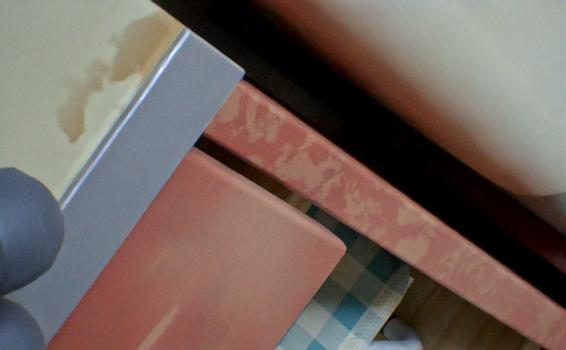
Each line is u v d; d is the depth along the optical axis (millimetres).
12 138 362
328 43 583
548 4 607
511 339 694
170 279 414
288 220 438
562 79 648
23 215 158
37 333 177
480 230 1249
